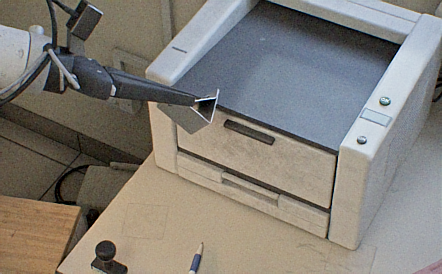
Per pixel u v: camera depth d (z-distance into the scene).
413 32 1.297
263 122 1.193
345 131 1.185
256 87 1.254
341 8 1.346
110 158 2.384
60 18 2.072
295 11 1.416
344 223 1.251
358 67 1.306
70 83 1.030
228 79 1.265
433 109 1.499
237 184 1.341
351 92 1.256
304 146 1.181
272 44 1.342
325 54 1.328
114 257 1.300
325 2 1.357
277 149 1.215
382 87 1.217
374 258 1.288
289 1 1.378
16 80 0.997
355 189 1.185
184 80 1.258
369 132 1.158
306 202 1.271
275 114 1.207
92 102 2.251
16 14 2.157
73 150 2.450
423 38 1.287
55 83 1.038
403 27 1.312
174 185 1.394
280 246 1.307
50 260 1.377
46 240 1.404
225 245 1.311
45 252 1.387
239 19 1.387
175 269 1.283
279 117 1.202
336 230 1.273
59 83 1.039
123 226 1.340
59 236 1.409
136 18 1.924
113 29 1.994
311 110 1.218
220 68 1.286
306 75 1.283
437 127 1.469
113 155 2.364
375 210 1.314
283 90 1.251
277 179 1.263
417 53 1.264
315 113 1.213
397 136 1.242
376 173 1.200
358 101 1.240
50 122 2.421
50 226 1.423
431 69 1.309
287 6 1.388
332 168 1.181
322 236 1.295
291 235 1.321
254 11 1.415
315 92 1.251
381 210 1.350
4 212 1.445
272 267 1.281
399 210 1.349
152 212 1.357
